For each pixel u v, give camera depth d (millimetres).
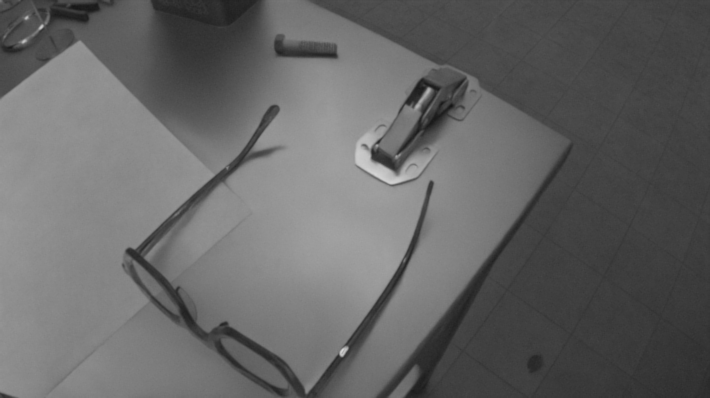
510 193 309
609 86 1574
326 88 362
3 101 371
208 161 325
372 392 242
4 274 275
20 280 274
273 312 267
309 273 280
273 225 298
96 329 258
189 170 321
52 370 242
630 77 1606
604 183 1343
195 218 300
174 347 254
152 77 376
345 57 382
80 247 288
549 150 329
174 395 239
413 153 326
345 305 269
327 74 371
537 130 339
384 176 315
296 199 308
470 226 296
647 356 1055
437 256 285
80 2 437
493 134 337
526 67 1615
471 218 299
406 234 293
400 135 315
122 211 303
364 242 291
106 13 436
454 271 280
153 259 284
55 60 398
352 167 321
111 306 266
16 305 264
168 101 359
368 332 260
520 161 323
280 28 405
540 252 1224
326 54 384
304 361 251
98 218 300
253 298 271
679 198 1312
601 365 1052
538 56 1650
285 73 372
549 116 1487
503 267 1203
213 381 244
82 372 243
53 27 432
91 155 331
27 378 238
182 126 344
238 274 279
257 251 288
